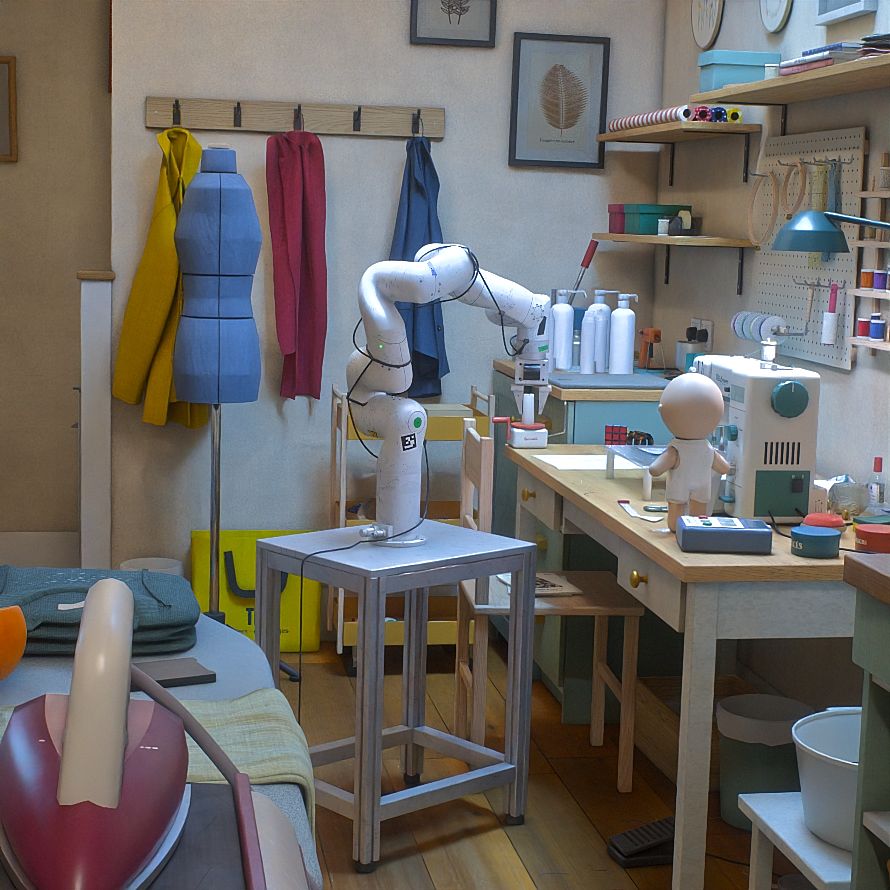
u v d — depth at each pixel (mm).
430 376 5123
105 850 809
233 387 4491
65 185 5858
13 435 5946
